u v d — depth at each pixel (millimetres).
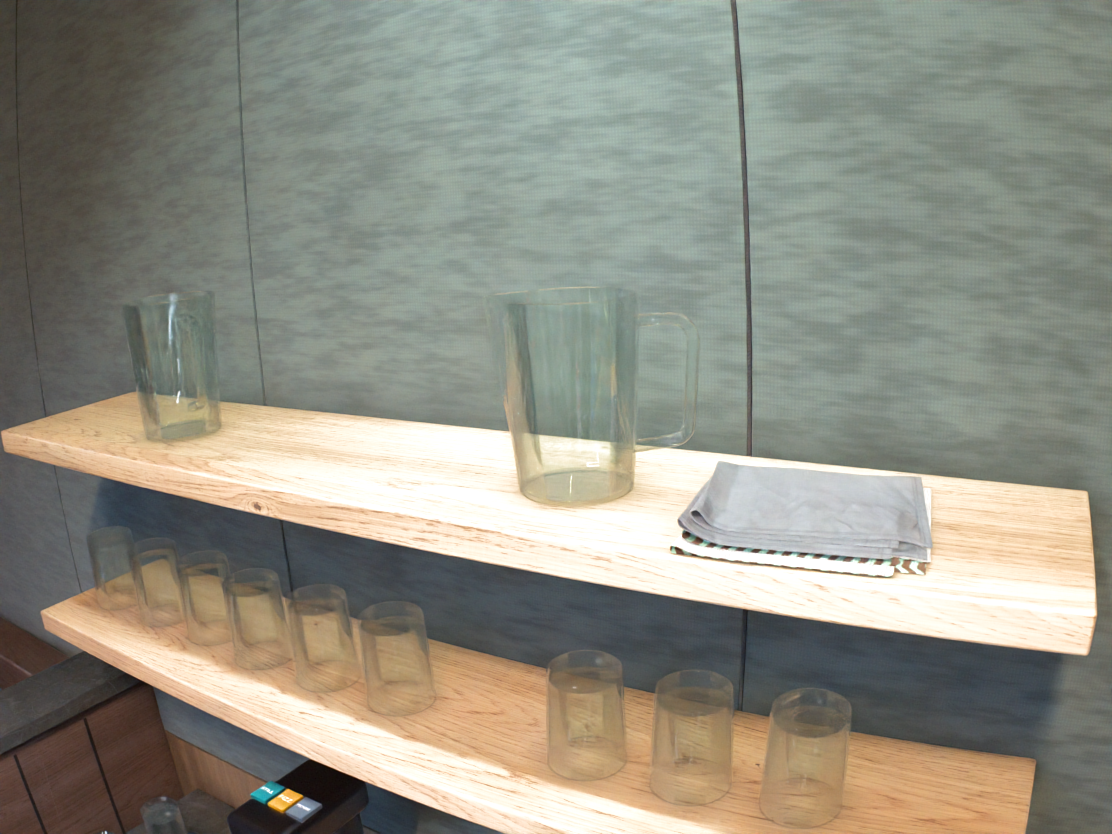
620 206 794
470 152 859
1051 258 611
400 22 861
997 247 633
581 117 790
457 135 861
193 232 1097
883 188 670
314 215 982
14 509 1589
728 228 748
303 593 1149
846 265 703
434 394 954
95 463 933
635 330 817
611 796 739
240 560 1205
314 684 948
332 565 1105
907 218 666
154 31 1059
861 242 691
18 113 1284
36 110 1251
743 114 724
